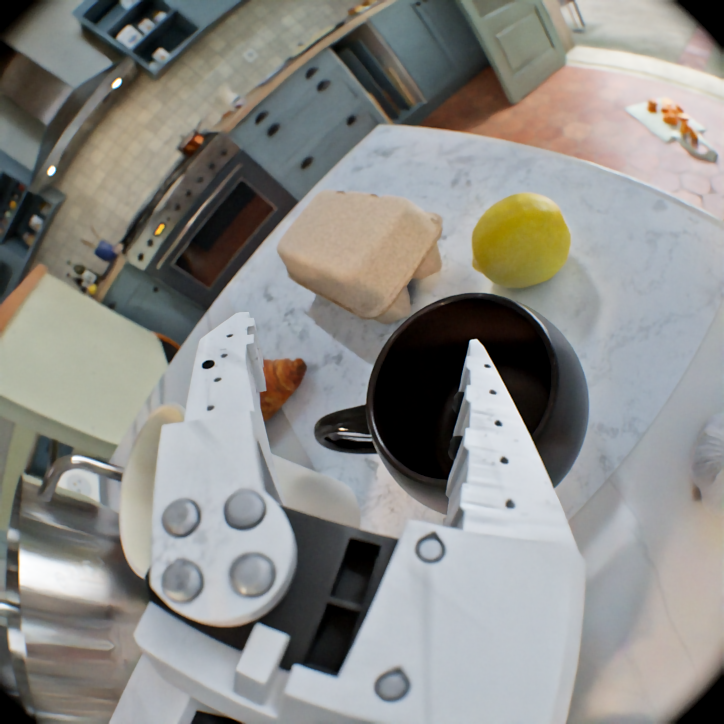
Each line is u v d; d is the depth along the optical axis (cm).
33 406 67.0
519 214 18.0
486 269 20.9
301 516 5.4
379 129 45.7
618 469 14.8
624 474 14.5
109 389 106.5
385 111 208.7
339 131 189.4
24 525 11.4
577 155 127.1
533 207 17.6
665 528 11.8
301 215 30.7
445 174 32.5
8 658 12.1
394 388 19.9
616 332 17.5
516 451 6.6
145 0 103.3
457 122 190.4
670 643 8.4
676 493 12.2
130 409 106.8
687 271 15.3
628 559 12.4
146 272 180.5
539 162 25.9
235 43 165.3
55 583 10.6
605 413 16.4
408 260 24.0
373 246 22.8
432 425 21.4
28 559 10.2
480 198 28.3
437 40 171.1
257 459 5.5
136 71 135.0
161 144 187.0
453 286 26.3
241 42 166.5
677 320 15.1
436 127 200.8
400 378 20.1
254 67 182.9
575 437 12.1
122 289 180.2
